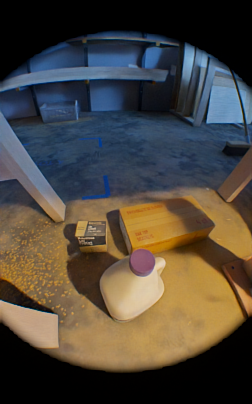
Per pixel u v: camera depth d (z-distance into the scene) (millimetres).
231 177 721
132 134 1371
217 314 398
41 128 1482
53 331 340
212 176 921
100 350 338
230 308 406
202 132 1518
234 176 705
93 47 1453
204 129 1600
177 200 616
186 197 631
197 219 546
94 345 346
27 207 690
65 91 1751
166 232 502
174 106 2070
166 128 1535
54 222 634
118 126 1524
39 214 662
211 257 536
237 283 447
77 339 354
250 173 624
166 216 553
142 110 2074
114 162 1000
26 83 1288
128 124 1581
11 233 583
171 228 514
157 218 545
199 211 575
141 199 751
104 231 479
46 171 908
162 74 1456
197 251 554
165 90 1933
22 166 438
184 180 878
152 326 384
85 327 377
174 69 1749
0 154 384
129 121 1661
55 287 450
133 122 1638
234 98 1622
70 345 340
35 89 1654
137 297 253
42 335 296
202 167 994
